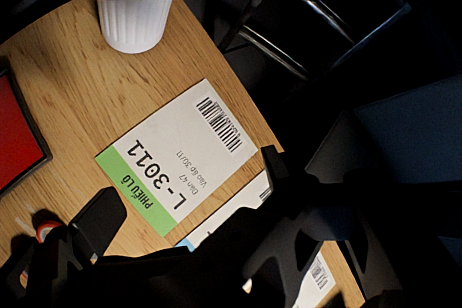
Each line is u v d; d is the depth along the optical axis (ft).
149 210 0.714
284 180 0.231
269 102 3.834
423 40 7.697
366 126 2.430
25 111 0.533
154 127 0.736
